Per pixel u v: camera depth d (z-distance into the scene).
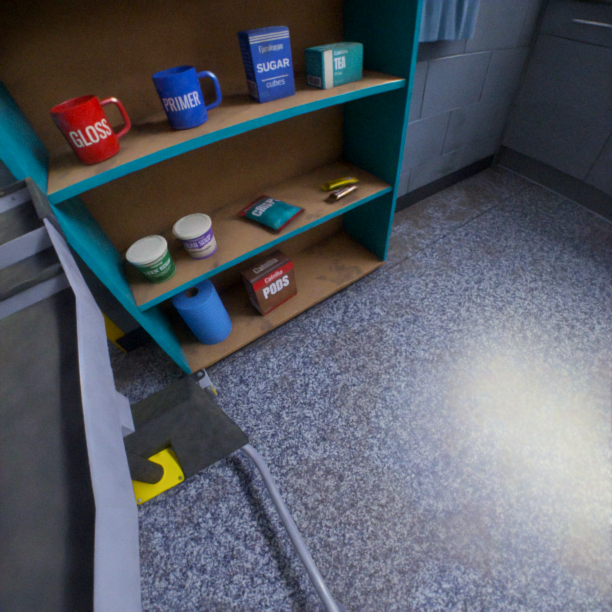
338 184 0.902
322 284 1.116
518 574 0.598
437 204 1.509
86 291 0.239
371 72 0.725
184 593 0.626
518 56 1.221
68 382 0.192
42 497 0.147
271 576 0.644
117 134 0.501
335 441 0.834
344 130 0.965
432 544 0.660
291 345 1.042
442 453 0.790
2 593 0.118
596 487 0.686
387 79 0.674
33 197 0.317
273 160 0.899
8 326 0.229
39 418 0.176
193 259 0.756
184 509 0.744
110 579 0.110
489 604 0.570
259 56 0.537
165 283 0.709
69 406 0.181
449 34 0.848
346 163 1.021
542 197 1.514
